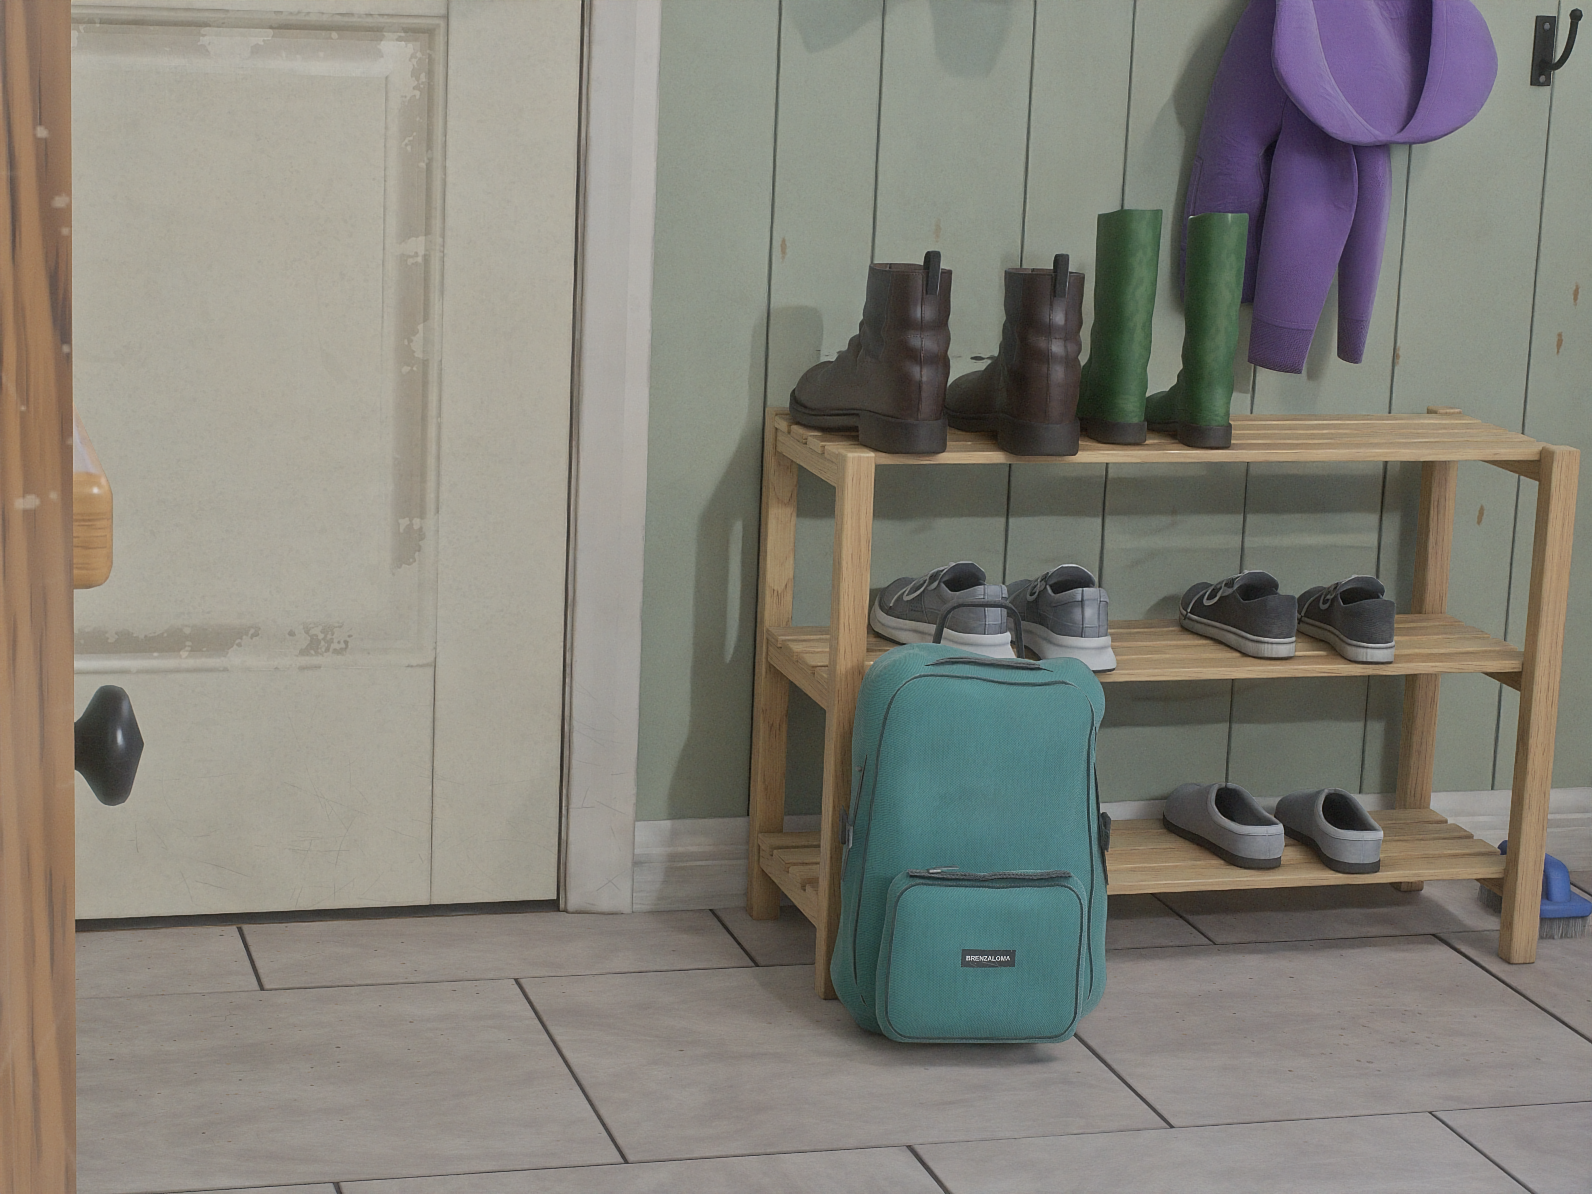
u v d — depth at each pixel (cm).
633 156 313.0
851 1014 295.7
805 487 326.0
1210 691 342.3
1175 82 327.8
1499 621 349.6
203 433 309.4
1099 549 335.8
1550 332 344.4
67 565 57.9
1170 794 335.1
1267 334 325.8
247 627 314.5
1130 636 323.8
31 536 57.6
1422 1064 294.7
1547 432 346.6
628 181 313.4
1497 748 352.7
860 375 302.0
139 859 315.8
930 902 284.6
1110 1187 263.1
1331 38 317.8
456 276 312.5
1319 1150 272.9
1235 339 306.7
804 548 327.3
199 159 304.2
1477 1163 271.5
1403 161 336.0
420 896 324.0
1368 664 316.1
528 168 312.3
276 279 308.3
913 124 321.5
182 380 307.9
